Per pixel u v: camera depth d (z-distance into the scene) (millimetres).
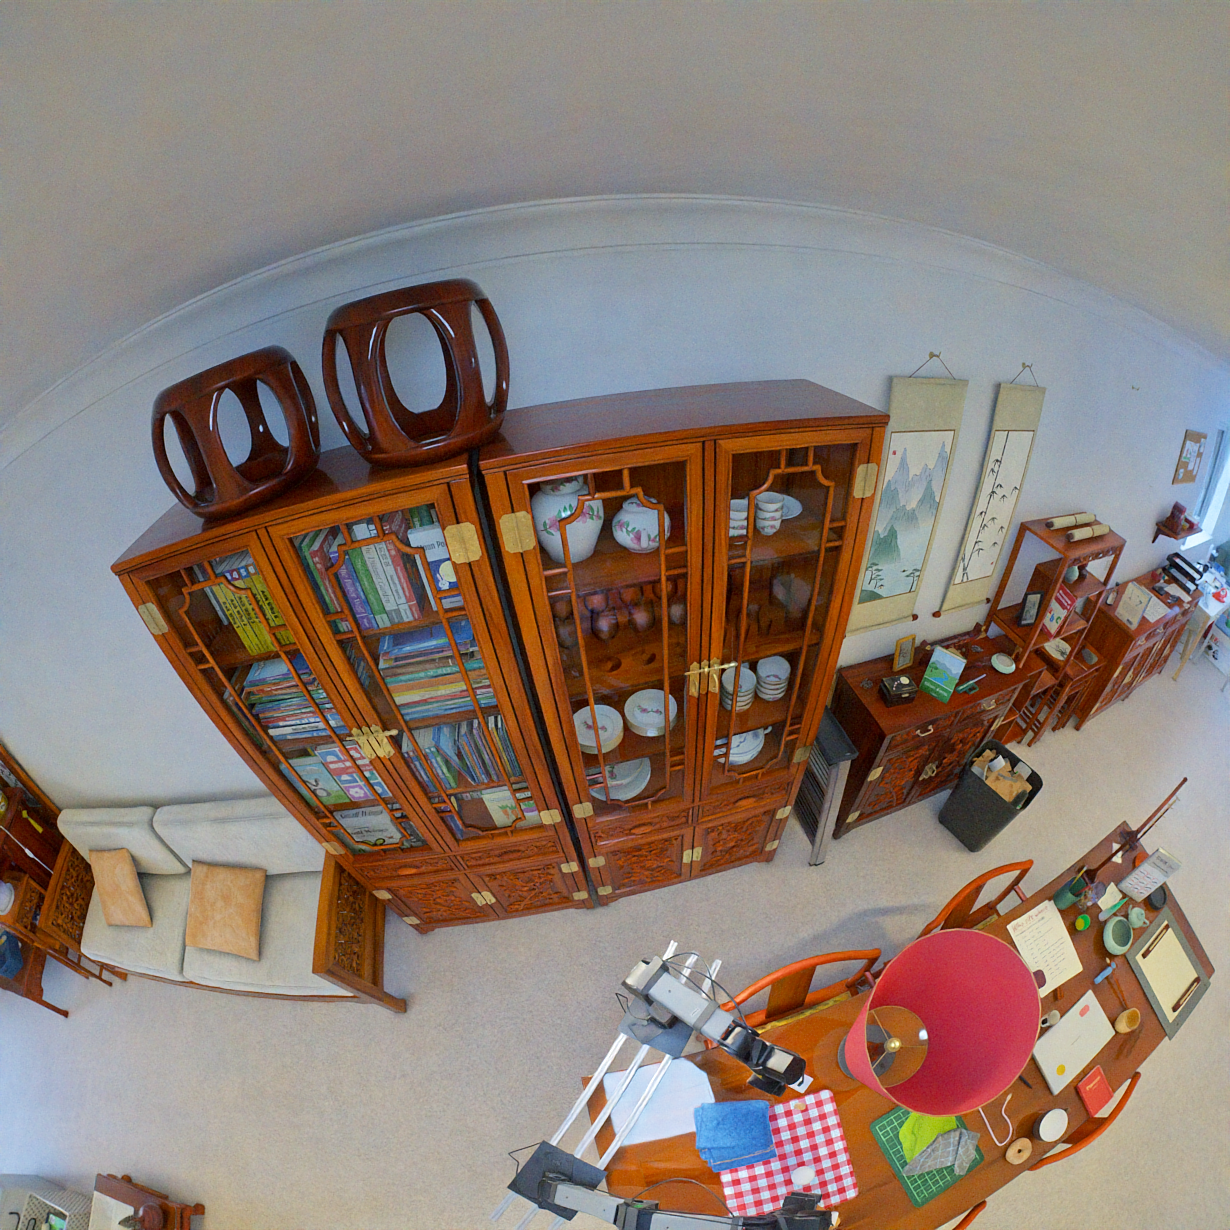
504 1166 1177
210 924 1494
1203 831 1558
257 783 1791
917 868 2082
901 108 260
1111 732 2407
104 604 1168
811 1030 1036
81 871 1572
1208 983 558
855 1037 726
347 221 625
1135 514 2035
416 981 1863
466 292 761
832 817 1870
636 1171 764
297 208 450
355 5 97
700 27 175
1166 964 724
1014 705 2294
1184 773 1938
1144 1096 640
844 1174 655
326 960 1344
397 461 863
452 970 1916
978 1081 540
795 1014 1337
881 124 317
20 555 943
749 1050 732
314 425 984
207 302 762
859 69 203
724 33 181
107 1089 883
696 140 464
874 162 473
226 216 357
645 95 310
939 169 427
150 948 1407
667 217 941
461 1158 1190
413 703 1254
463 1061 1567
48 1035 936
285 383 789
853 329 1220
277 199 382
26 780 1415
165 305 649
